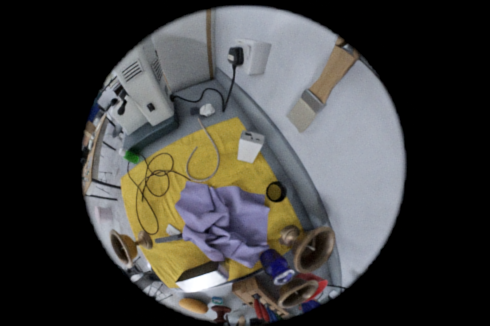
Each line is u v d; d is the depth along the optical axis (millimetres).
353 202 119
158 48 126
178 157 276
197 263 187
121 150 176
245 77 252
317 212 213
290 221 250
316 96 103
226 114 340
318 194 210
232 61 157
